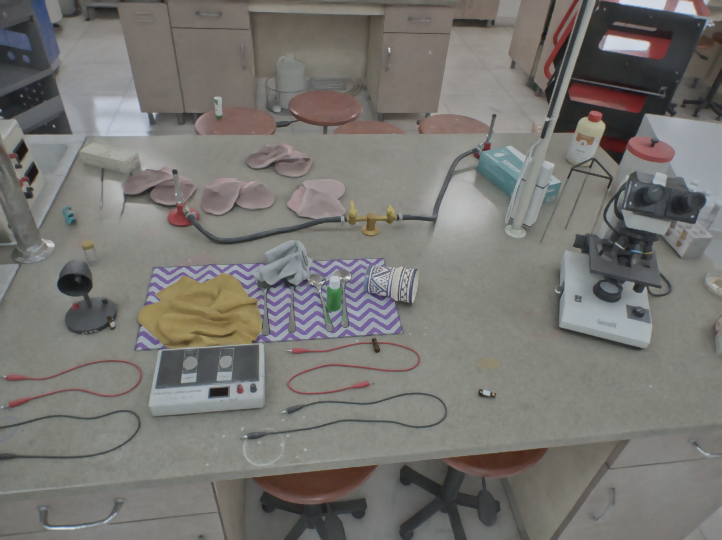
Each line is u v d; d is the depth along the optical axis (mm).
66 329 1092
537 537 1513
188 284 1197
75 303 1110
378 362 1080
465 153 1694
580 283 1223
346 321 1152
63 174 1513
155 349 1067
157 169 1577
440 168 1691
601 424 1003
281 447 924
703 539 1700
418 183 1613
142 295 1180
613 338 1145
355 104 2656
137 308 1149
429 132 2476
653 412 1031
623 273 1099
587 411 1023
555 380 1075
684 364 1130
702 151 1850
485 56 5031
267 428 950
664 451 1141
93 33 4810
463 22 5819
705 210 1594
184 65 3306
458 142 1834
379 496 1737
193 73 3345
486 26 5738
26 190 1368
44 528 908
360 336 1129
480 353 1116
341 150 1737
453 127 2535
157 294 1182
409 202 1531
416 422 980
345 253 1337
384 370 1063
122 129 3493
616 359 1128
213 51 3275
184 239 1338
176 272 1241
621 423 1007
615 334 1137
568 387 1064
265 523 1649
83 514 969
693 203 919
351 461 921
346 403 1001
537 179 1352
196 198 1477
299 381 1032
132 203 1439
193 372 980
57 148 1654
